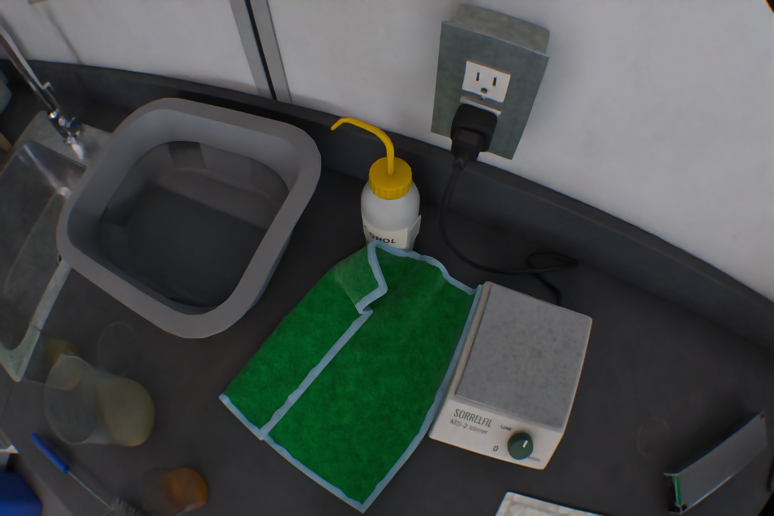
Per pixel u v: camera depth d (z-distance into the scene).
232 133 0.447
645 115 0.277
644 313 0.444
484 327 0.396
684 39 0.199
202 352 0.442
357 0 0.309
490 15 0.262
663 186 0.329
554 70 0.291
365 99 0.425
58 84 0.649
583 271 0.472
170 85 0.511
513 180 0.422
